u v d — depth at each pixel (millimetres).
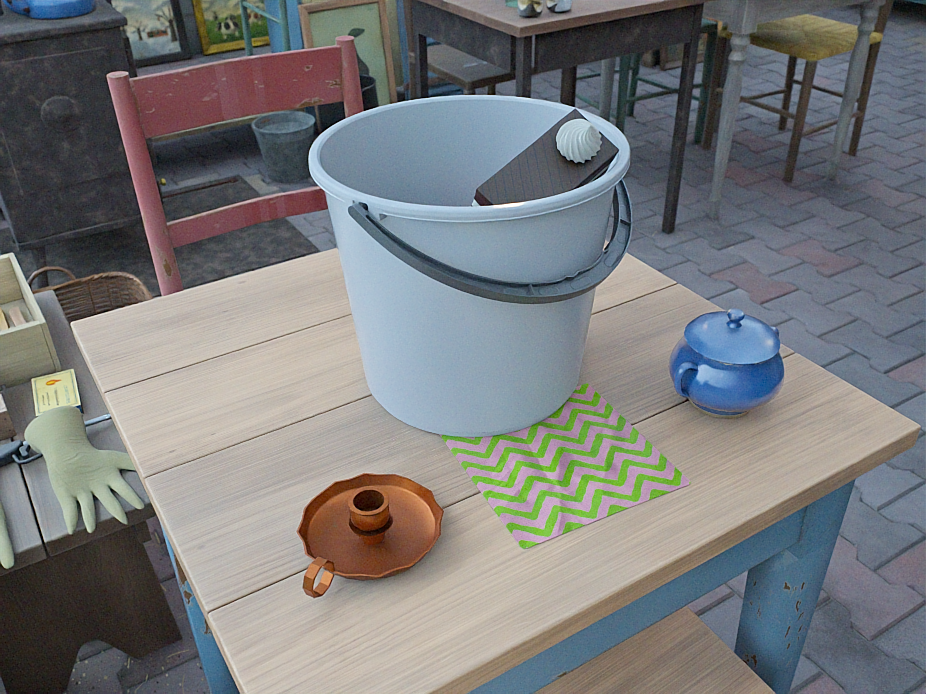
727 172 3231
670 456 794
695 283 2560
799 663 1489
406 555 700
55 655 1423
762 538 841
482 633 638
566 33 2234
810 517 863
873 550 1696
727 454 795
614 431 824
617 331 968
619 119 3230
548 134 722
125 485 1242
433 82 3680
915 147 3405
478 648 627
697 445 806
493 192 696
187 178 3289
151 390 894
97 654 1538
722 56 3219
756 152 3389
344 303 1030
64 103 2302
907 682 1454
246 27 3604
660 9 2311
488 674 628
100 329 993
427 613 654
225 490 769
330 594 670
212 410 864
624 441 812
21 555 1167
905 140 3460
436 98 877
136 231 2908
